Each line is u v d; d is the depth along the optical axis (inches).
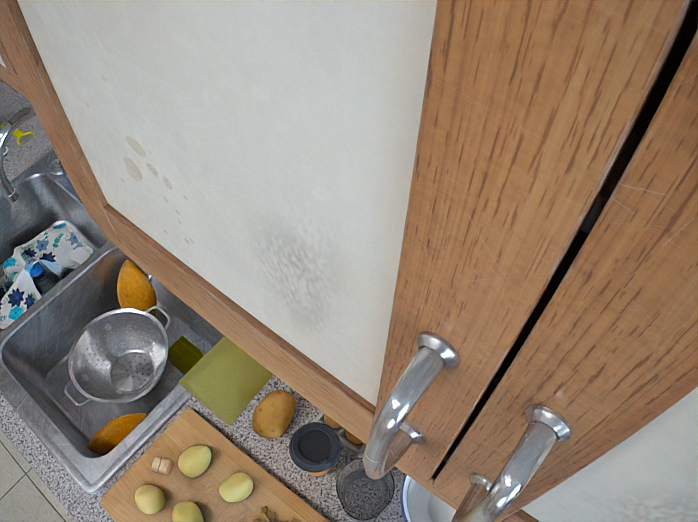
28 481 66.31
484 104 5.08
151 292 47.36
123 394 44.06
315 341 13.33
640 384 6.26
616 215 4.92
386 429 8.64
